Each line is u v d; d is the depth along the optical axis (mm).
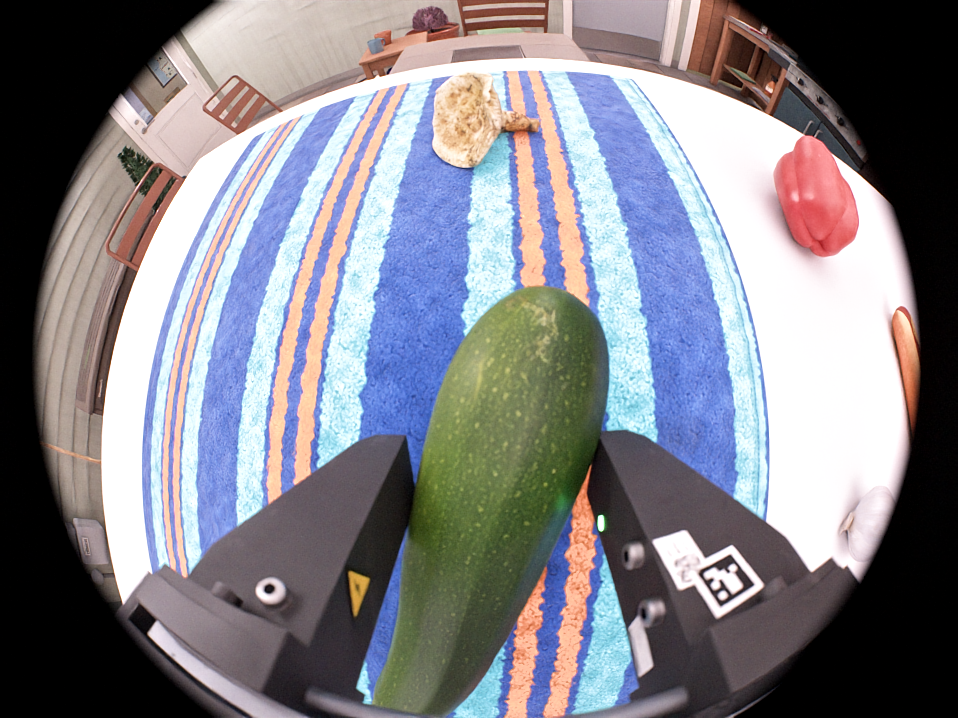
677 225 144
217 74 1404
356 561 54
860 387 99
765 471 103
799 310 124
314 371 146
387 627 106
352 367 143
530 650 97
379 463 82
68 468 600
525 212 156
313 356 148
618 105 182
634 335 131
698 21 1014
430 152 181
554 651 95
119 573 122
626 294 137
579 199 155
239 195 210
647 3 1085
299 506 63
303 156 207
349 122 213
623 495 67
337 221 173
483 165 171
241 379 151
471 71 133
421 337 143
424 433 131
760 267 135
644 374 126
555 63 221
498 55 757
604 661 89
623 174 158
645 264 140
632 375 126
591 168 162
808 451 102
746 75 1207
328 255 166
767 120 182
